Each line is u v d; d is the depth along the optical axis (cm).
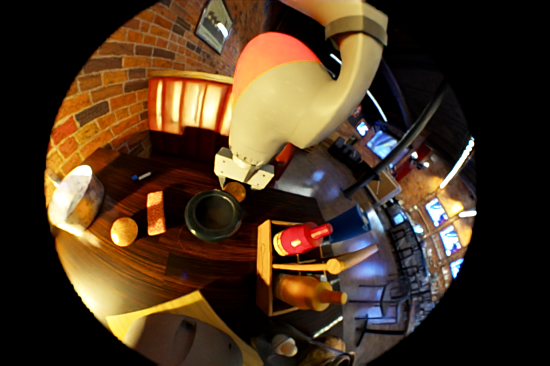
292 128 9.8
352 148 529.2
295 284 10.9
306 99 7.0
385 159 146.8
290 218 34.0
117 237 8.7
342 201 214.4
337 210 180.3
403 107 139.8
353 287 75.3
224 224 19.3
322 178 248.5
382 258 130.8
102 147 17.2
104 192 12.0
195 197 20.1
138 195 18.6
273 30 158.5
